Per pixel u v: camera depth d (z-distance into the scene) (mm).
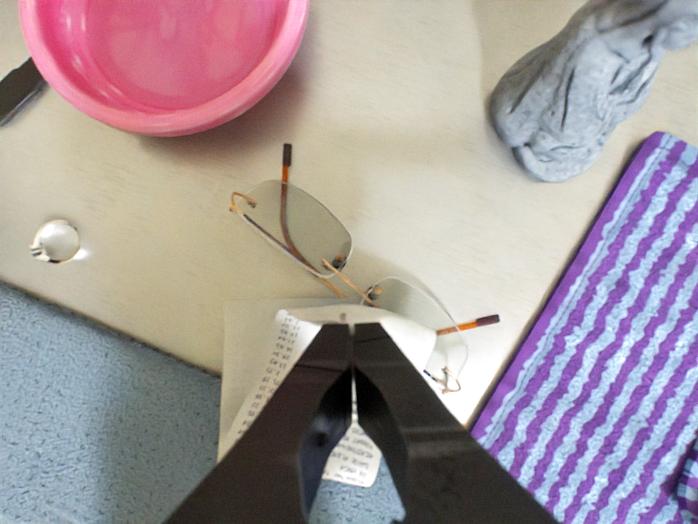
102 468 179
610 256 183
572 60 135
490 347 187
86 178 193
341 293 188
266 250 190
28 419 181
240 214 173
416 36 191
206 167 192
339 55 192
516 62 178
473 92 190
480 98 190
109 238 192
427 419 98
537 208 188
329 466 166
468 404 187
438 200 189
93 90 176
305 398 105
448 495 81
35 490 180
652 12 109
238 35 184
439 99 190
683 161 178
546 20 190
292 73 192
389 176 190
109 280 192
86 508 179
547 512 77
